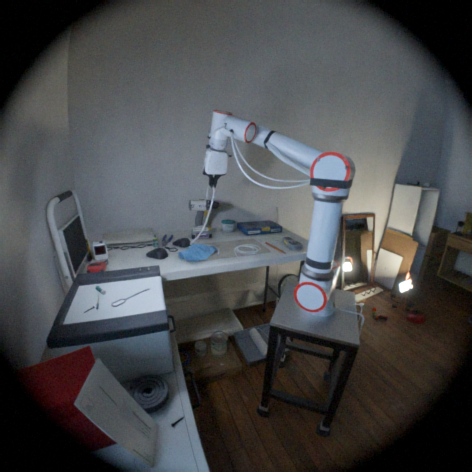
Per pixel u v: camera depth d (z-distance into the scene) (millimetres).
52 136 948
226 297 1883
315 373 1334
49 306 813
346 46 1645
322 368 1369
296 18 1447
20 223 658
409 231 2147
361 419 1033
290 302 1021
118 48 1154
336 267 891
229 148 1561
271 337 911
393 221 2305
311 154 835
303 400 963
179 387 595
